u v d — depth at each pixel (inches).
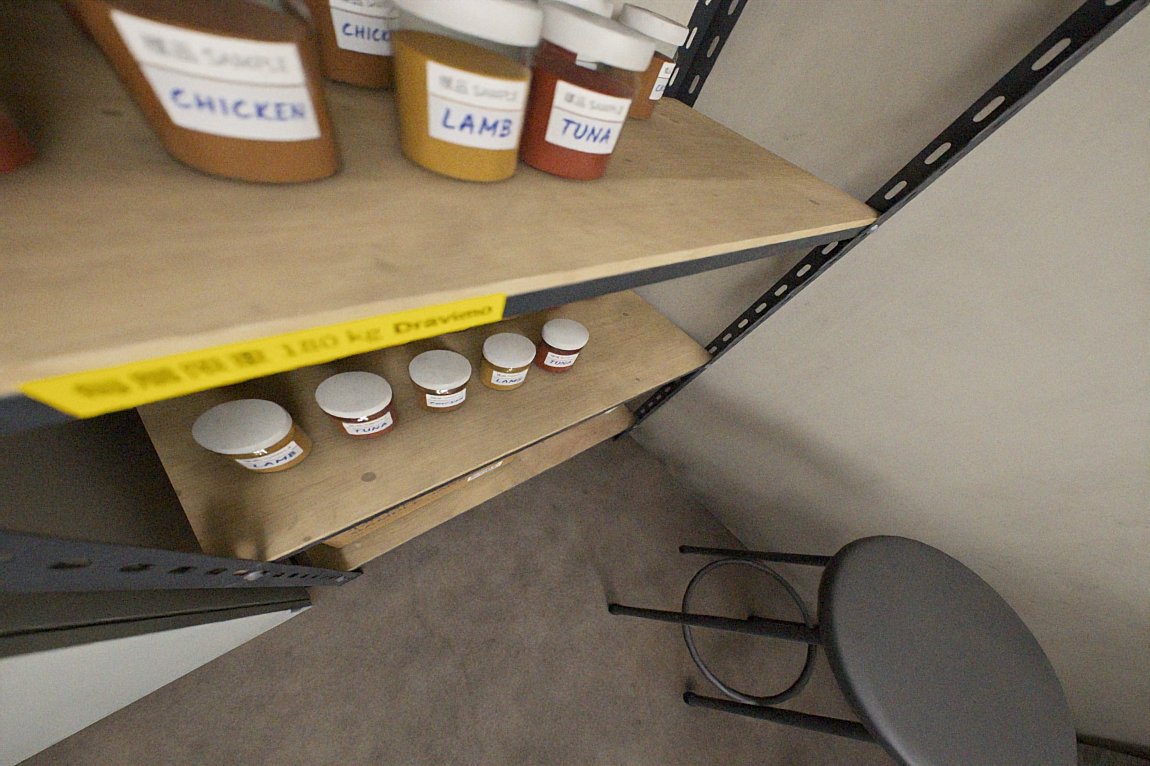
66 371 4.27
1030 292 17.14
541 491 39.07
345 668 26.73
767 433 31.68
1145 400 16.32
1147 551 18.65
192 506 14.86
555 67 9.16
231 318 5.01
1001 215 16.62
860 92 17.84
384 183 8.12
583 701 29.15
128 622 11.49
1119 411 17.01
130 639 11.34
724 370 31.62
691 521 41.58
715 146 18.08
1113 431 17.45
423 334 7.14
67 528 11.50
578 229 9.16
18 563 6.59
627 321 30.27
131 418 19.61
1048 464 19.69
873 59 17.03
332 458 17.45
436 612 30.20
